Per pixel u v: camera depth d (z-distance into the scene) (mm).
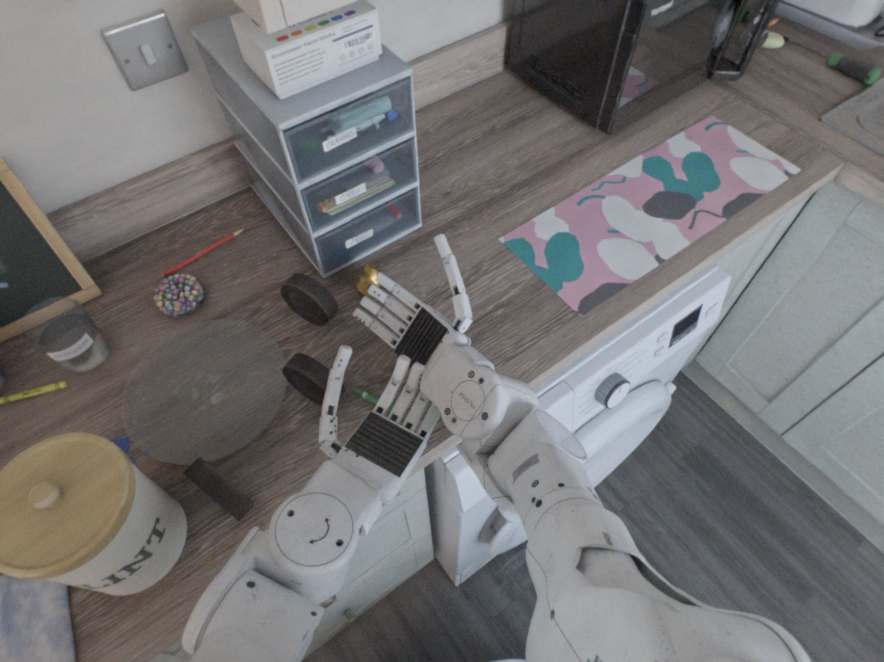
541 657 387
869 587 1472
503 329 831
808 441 1467
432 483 953
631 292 866
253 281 885
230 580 489
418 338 731
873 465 1346
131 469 558
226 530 678
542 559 462
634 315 870
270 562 510
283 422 754
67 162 812
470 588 1480
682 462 1661
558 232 933
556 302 857
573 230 936
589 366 874
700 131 1070
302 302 830
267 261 907
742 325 1449
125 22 733
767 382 1488
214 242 930
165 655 714
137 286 881
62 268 831
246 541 516
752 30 1113
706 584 1480
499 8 1095
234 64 711
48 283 829
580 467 556
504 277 884
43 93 736
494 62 1159
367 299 784
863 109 1102
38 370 801
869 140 1050
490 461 610
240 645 460
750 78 1161
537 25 1038
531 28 1054
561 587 394
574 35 982
